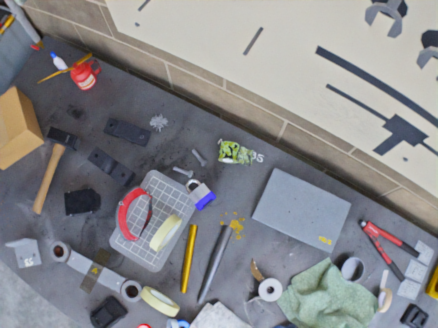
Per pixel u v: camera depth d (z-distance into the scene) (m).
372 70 0.553
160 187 1.094
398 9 0.393
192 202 1.080
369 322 0.962
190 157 1.117
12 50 1.270
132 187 1.099
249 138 1.127
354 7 0.447
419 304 0.965
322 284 0.977
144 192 1.043
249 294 1.010
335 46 0.556
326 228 1.021
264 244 1.045
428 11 0.355
